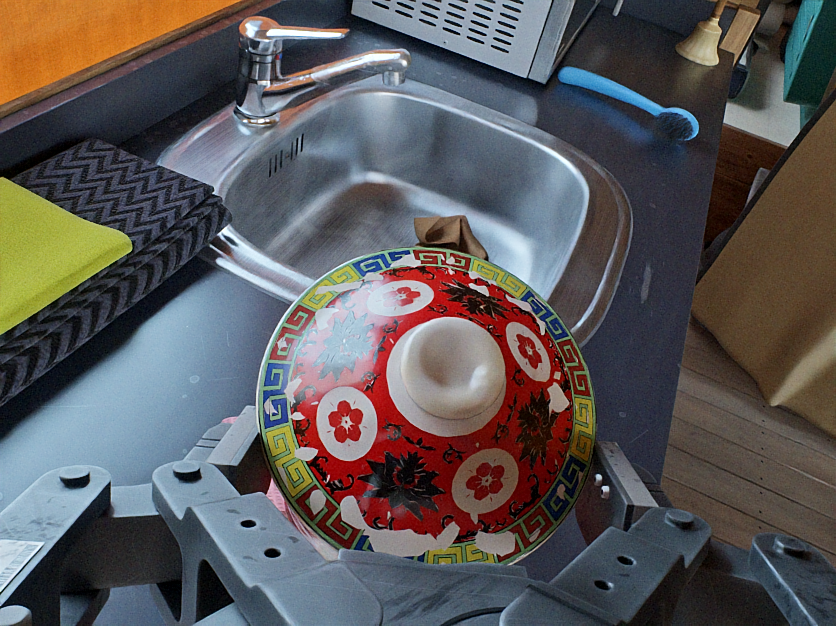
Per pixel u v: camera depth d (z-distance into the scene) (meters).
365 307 0.165
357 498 0.151
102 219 0.568
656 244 0.791
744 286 1.854
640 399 0.604
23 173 0.589
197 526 0.109
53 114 0.615
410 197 1.004
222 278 0.604
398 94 0.926
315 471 0.153
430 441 0.148
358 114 0.923
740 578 0.126
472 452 0.150
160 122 0.758
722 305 1.923
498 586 0.109
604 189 0.854
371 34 1.048
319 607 0.086
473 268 0.182
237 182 0.725
